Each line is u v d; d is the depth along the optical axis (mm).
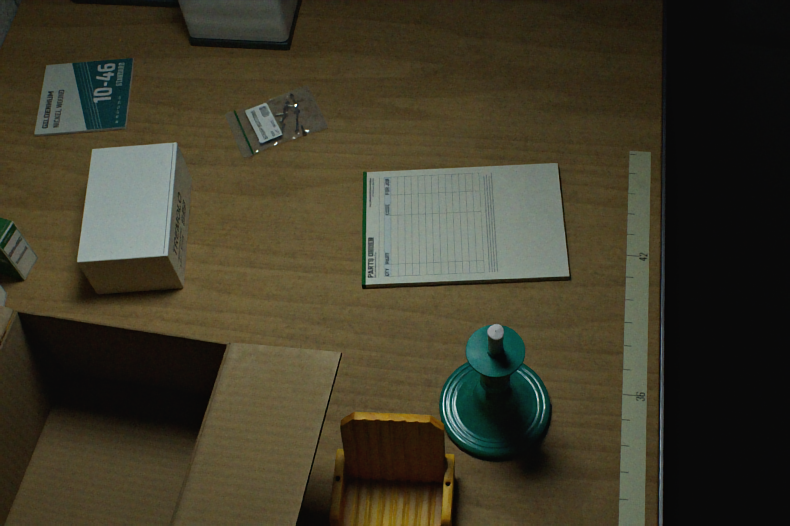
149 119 1193
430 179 1110
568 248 1061
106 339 934
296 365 861
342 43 1229
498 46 1207
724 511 1789
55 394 1015
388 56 1213
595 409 970
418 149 1140
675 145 2195
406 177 1114
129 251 1023
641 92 1156
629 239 1060
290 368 861
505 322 1024
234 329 1044
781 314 1971
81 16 1286
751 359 1929
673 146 2194
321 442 975
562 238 1059
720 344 1949
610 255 1053
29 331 949
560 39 1205
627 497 924
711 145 1762
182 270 1071
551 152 1124
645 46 1190
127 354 954
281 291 1062
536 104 1159
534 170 1105
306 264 1076
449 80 1187
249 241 1096
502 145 1134
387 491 937
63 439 992
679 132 2171
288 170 1140
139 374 991
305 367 858
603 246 1059
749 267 2032
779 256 1983
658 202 1081
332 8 1259
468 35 1220
